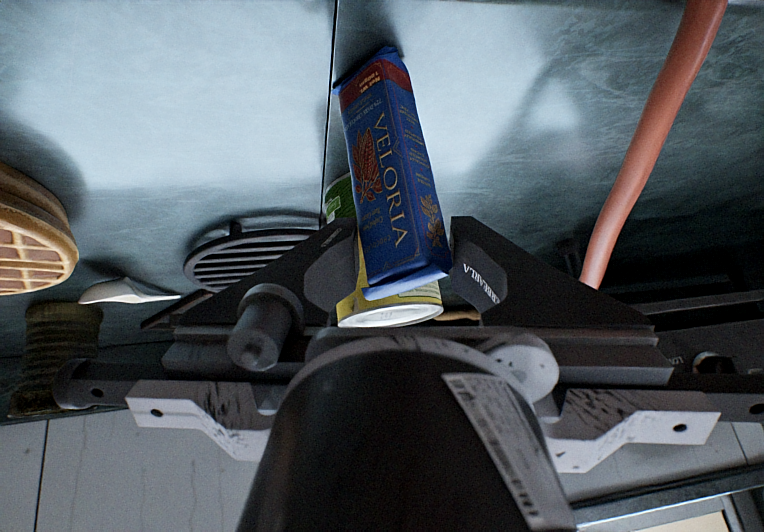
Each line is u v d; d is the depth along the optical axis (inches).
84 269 14.72
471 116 9.46
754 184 15.81
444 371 2.59
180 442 26.86
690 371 17.39
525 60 8.01
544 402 3.65
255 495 2.29
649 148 8.09
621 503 28.88
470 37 7.30
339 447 2.14
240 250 13.36
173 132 8.57
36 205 9.36
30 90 7.06
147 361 27.59
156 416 3.78
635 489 30.54
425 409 2.28
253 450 3.41
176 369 3.88
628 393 3.47
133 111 7.85
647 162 8.30
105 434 26.35
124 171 9.60
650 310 18.19
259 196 11.59
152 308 20.56
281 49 6.99
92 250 13.34
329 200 11.50
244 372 3.84
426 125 9.56
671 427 3.37
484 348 3.05
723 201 17.14
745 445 33.07
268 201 11.93
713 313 36.21
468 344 3.13
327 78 7.76
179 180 10.27
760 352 18.04
